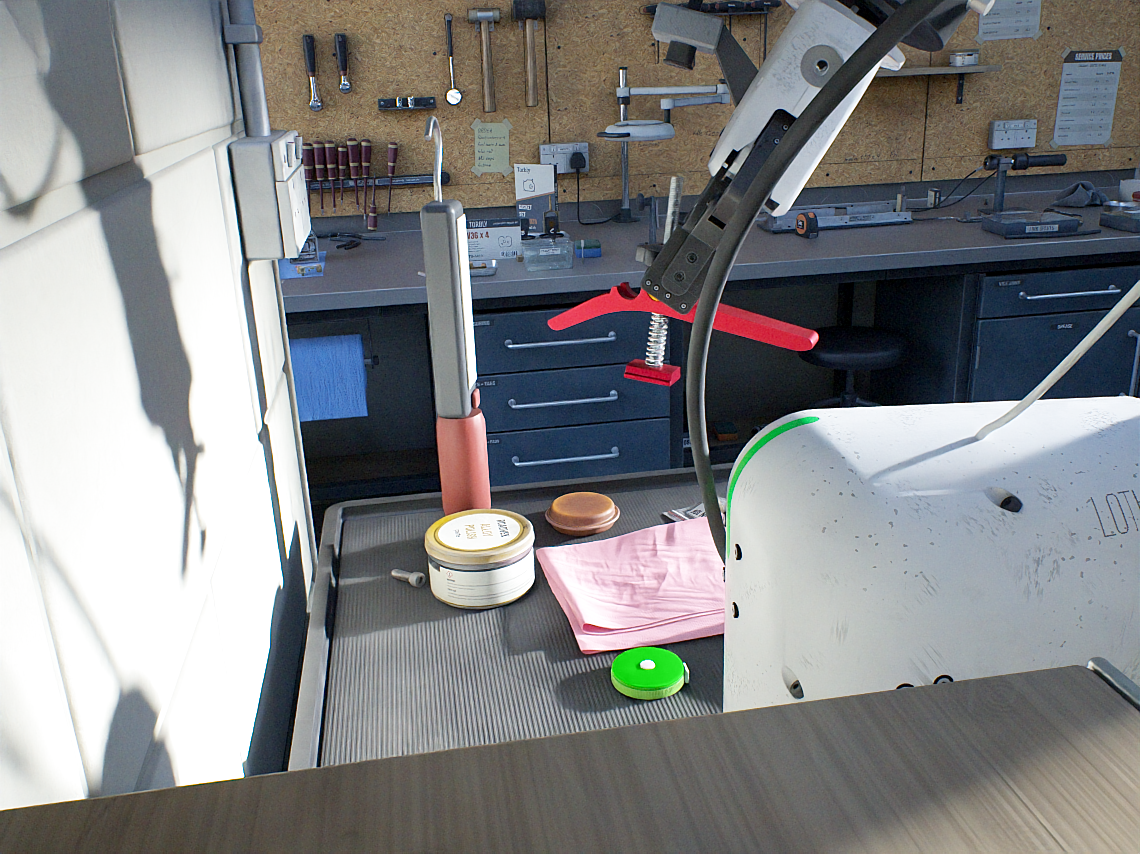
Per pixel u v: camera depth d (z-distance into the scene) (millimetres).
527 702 684
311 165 3046
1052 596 396
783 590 419
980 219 2975
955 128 3372
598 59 3115
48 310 355
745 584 441
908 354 3122
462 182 3168
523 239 2891
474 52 3051
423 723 666
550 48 3082
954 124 3366
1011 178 3478
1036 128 3418
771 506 420
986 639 400
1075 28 3328
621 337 2566
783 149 313
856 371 3642
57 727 331
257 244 780
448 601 803
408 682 711
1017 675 162
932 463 411
